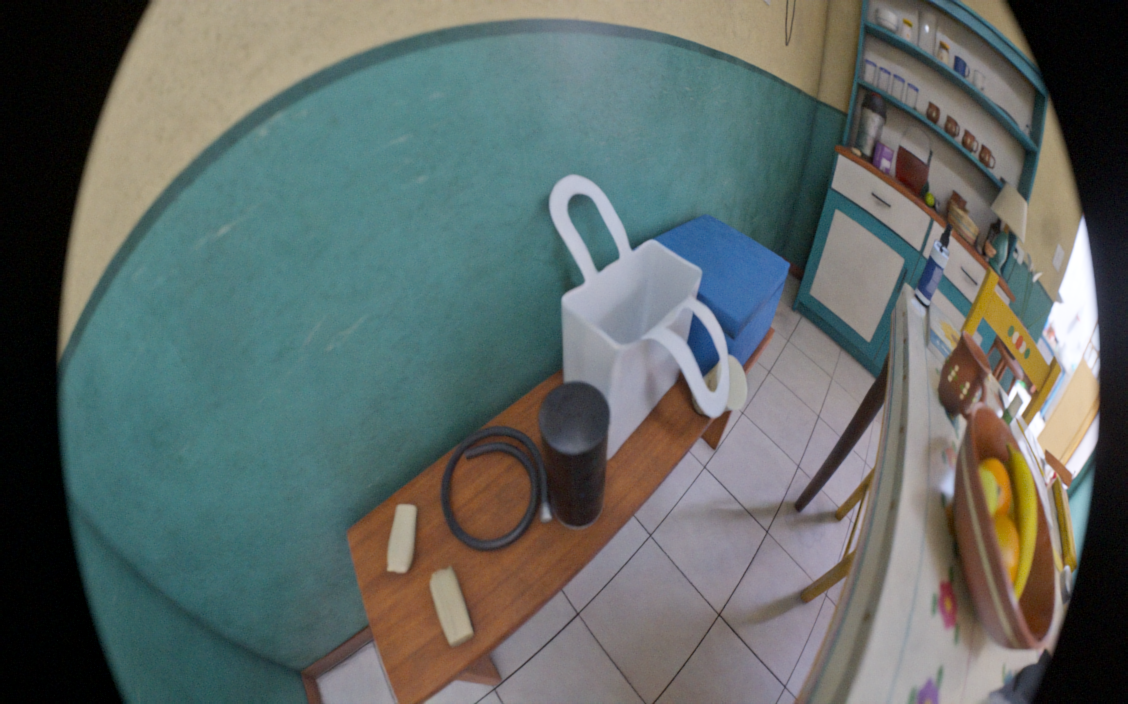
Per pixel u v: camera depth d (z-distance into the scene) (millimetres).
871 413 615
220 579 301
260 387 311
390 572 474
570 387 470
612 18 421
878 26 630
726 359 517
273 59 158
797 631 714
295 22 154
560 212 538
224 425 272
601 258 716
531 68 396
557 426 507
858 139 1010
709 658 722
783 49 803
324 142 260
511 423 676
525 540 526
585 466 419
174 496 201
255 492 345
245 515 336
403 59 277
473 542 504
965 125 487
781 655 683
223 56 102
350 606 624
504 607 456
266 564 394
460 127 379
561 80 438
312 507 451
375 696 625
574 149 527
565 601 854
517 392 731
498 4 309
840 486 989
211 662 232
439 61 309
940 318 380
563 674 727
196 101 98
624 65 492
